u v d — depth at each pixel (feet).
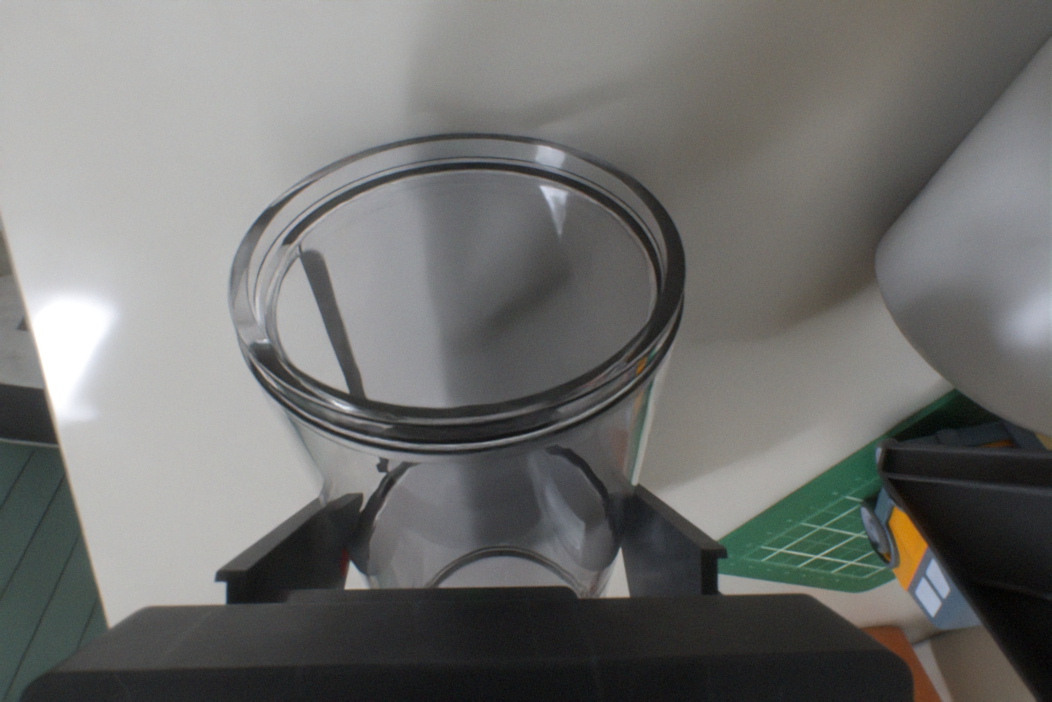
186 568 0.843
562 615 0.259
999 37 0.379
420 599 0.305
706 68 0.378
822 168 0.440
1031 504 0.515
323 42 0.348
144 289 0.471
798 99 0.398
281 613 0.257
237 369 0.547
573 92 0.383
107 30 0.334
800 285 0.527
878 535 0.785
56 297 0.469
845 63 0.383
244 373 0.552
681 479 0.766
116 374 0.539
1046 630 0.479
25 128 0.370
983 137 0.355
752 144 0.420
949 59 0.387
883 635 1.316
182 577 0.864
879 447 0.699
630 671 0.221
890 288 0.405
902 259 0.399
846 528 0.899
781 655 0.225
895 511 0.729
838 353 0.602
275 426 0.615
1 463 3.926
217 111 0.372
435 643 0.231
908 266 0.391
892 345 0.600
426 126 0.391
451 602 0.272
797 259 0.504
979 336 0.352
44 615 3.500
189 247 0.445
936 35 0.374
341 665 0.213
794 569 1.007
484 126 0.395
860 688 0.227
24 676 3.290
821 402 0.664
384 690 0.214
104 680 0.207
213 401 0.578
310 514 0.408
